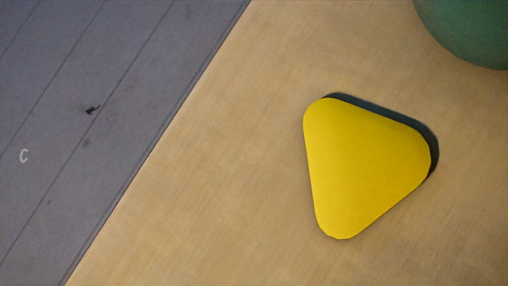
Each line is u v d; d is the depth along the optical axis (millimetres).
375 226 400
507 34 361
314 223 404
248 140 414
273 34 421
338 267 399
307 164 409
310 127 406
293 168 409
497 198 395
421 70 409
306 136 406
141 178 418
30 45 1416
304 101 414
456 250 393
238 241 407
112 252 413
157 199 415
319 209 399
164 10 1396
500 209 394
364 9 417
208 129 417
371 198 395
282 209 407
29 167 1381
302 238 403
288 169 409
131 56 1390
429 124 404
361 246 399
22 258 1358
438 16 384
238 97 418
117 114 1377
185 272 407
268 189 409
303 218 405
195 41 1381
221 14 1383
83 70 1397
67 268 1346
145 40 1392
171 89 1372
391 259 396
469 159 399
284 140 412
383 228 399
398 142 398
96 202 1358
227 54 422
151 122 1368
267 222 406
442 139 402
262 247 405
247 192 410
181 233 411
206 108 419
